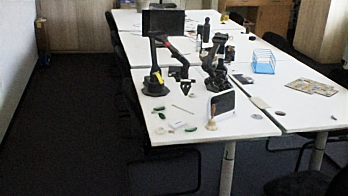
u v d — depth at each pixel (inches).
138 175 111.32
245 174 113.91
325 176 82.90
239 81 110.24
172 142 77.72
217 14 202.66
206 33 146.71
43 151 121.86
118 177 110.13
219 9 240.52
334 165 120.56
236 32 166.81
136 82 107.48
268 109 92.89
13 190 103.38
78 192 103.39
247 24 238.62
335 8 203.90
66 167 114.04
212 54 89.36
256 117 89.05
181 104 94.47
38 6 202.93
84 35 214.28
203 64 87.39
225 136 80.18
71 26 211.34
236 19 189.02
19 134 131.41
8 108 133.68
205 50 127.60
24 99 158.36
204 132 81.32
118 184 107.10
